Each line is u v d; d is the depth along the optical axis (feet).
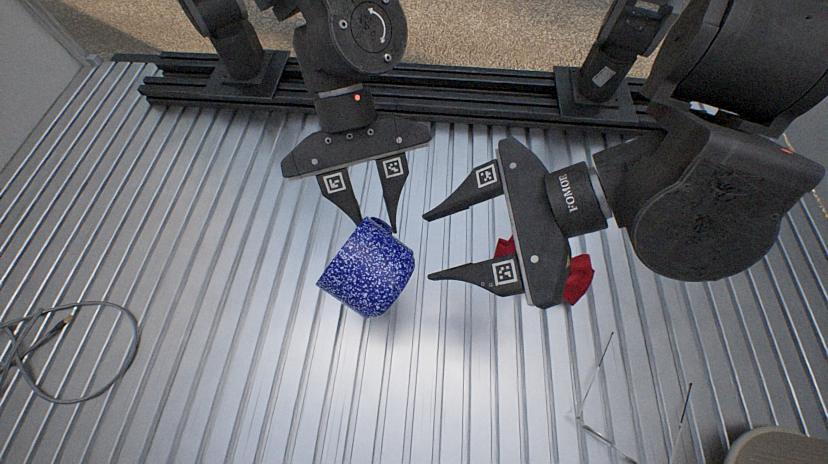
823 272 1.668
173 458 1.358
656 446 1.338
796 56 0.514
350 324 1.565
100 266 1.716
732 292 1.634
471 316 1.582
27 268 1.693
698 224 0.518
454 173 1.951
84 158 2.039
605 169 0.736
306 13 0.766
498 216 1.822
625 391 1.431
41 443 1.344
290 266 1.696
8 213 1.856
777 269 1.677
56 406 1.429
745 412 1.395
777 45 0.517
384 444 1.349
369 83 2.217
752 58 0.534
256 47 2.087
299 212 1.839
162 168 1.977
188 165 1.986
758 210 0.480
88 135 2.098
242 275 1.675
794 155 0.462
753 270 1.676
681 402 1.410
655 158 0.612
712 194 0.492
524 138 2.069
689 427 1.401
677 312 1.583
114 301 1.615
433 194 1.887
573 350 1.525
